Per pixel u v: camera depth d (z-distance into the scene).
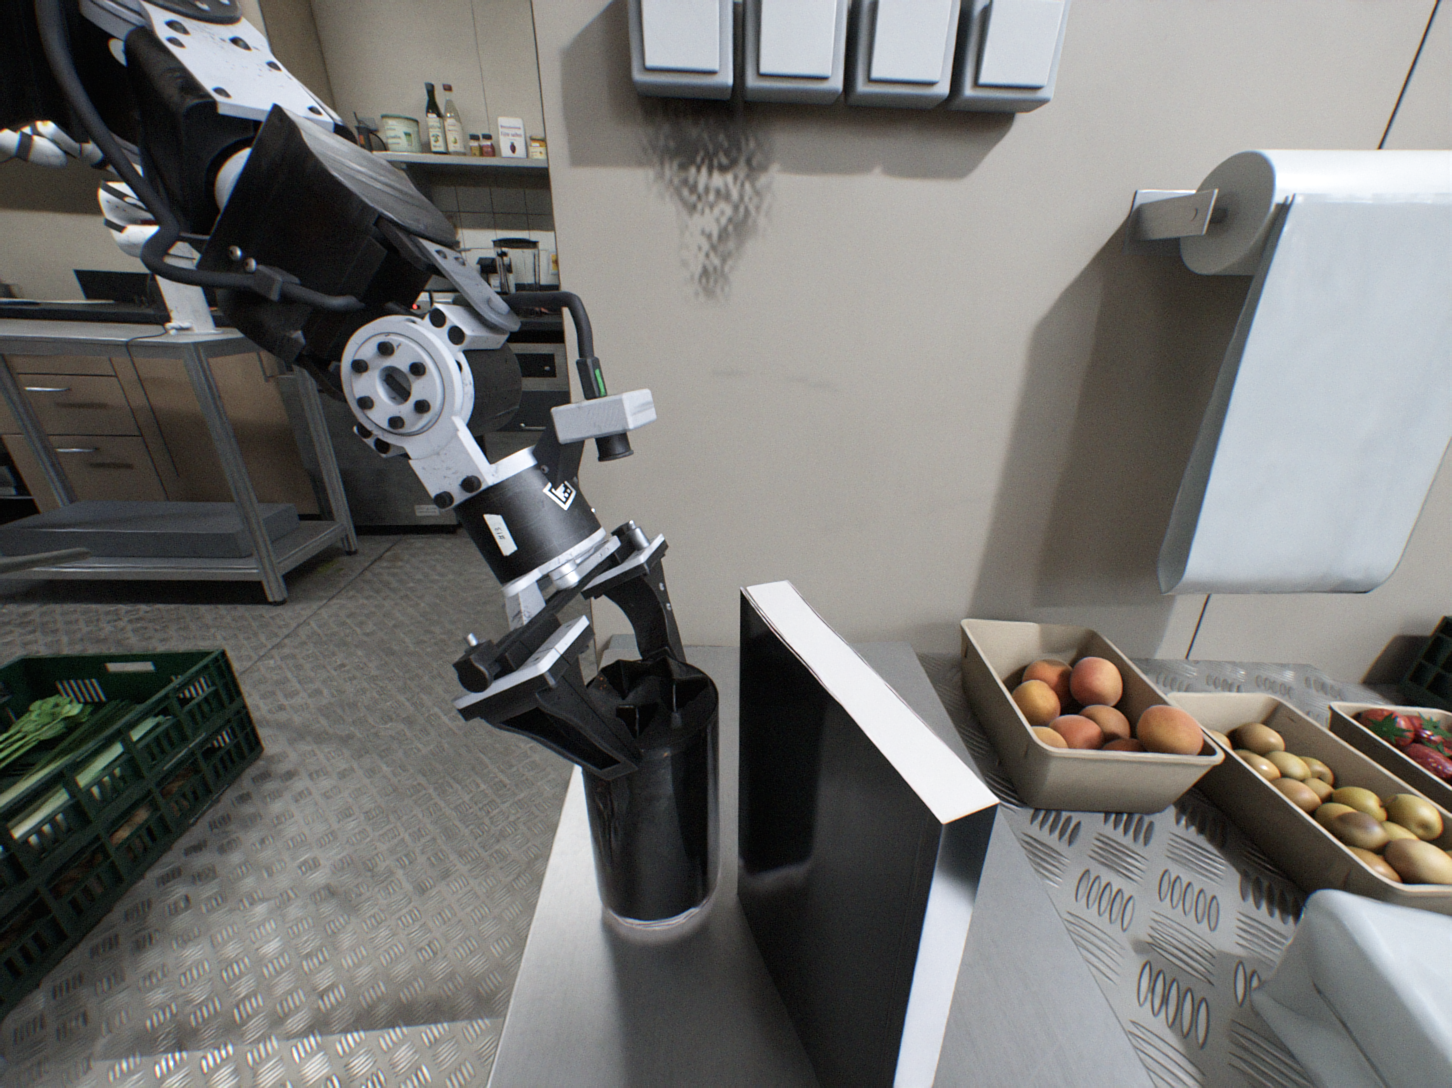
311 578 2.321
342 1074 0.900
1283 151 0.436
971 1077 0.278
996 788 0.499
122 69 0.278
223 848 1.239
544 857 1.230
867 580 0.641
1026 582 0.659
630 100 0.459
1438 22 0.486
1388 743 0.534
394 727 1.572
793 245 0.509
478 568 2.434
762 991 0.309
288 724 1.574
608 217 0.489
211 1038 0.942
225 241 0.272
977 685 0.567
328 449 2.351
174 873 1.190
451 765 1.455
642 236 0.497
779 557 0.622
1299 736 0.533
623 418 0.256
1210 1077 0.324
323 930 1.088
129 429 2.466
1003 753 0.514
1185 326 0.562
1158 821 0.482
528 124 2.646
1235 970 0.377
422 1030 0.949
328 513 2.633
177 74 0.249
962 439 0.588
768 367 0.547
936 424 0.580
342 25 2.473
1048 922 0.345
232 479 1.943
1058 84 0.479
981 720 0.563
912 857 0.174
